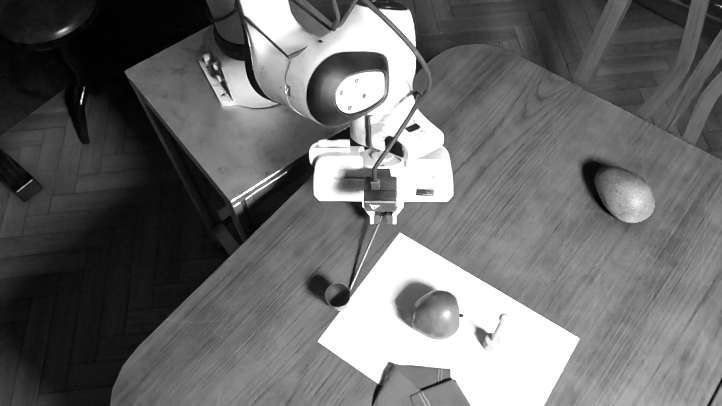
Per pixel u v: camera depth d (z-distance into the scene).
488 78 1.062
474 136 0.997
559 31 2.164
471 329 0.826
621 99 1.993
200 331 0.837
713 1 1.874
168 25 2.131
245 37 0.728
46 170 1.917
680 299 0.839
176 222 1.802
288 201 0.943
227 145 1.041
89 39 1.986
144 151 1.945
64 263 1.743
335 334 0.829
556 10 2.221
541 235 0.898
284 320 0.842
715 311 0.829
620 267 0.867
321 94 0.656
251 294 0.864
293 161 1.020
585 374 0.790
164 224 1.800
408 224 0.915
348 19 0.686
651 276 0.858
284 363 0.810
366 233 0.909
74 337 1.626
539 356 0.804
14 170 1.786
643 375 0.787
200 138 1.051
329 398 0.784
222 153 1.032
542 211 0.919
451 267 0.875
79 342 1.618
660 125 1.151
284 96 0.703
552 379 0.788
